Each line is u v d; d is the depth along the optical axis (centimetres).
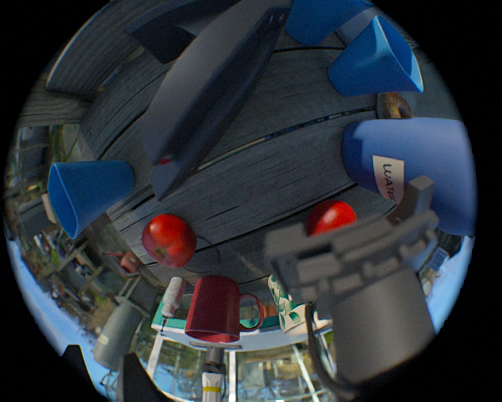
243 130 12.9
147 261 19.8
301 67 9.8
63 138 65.2
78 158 79.2
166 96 5.2
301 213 16.6
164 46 5.8
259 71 7.5
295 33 6.8
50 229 98.8
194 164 11.2
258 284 21.6
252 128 12.8
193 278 21.0
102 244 122.6
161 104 5.4
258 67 6.8
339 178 14.8
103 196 8.6
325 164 14.1
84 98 7.6
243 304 24.6
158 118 5.6
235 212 16.2
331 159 13.9
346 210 11.2
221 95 7.5
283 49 9.1
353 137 10.4
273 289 17.3
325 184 15.1
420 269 96.5
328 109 11.6
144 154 13.4
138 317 97.4
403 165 5.2
